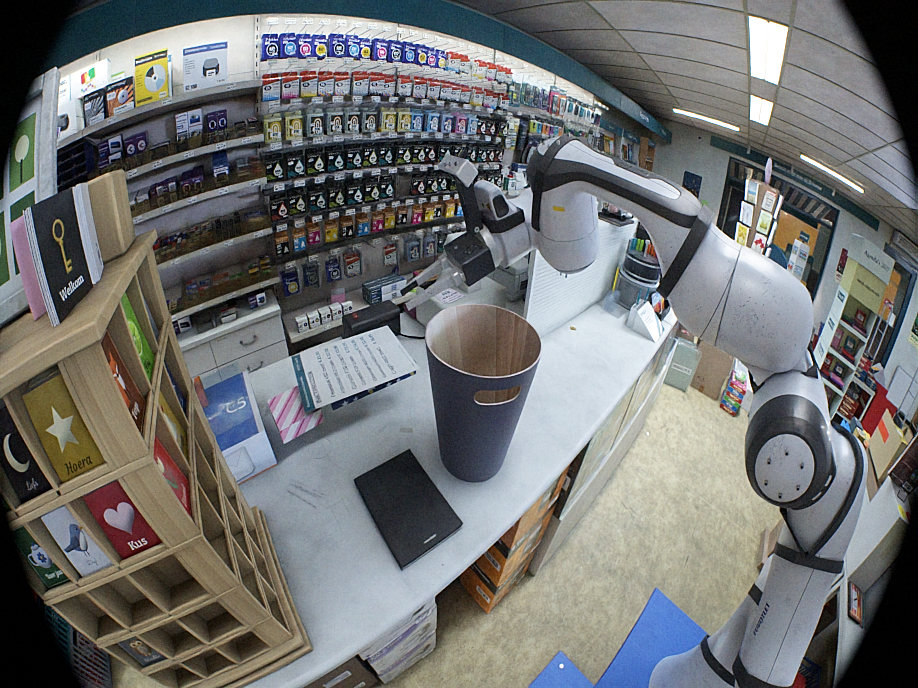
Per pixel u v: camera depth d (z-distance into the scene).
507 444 0.647
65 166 0.650
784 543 0.222
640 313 1.239
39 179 0.094
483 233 0.496
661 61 2.293
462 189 0.456
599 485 1.632
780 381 0.223
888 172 0.882
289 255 1.962
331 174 1.982
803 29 0.617
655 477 1.889
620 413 1.211
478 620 1.247
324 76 1.496
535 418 0.844
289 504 0.583
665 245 0.299
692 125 4.714
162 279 1.410
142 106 0.829
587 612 1.251
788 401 0.194
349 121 1.731
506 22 2.393
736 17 0.968
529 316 1.049
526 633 1.194
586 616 1.235
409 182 2.426
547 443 0.776
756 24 0.910
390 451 0.730
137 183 1.106
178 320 1.439
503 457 0.675
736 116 2.811
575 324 1.265
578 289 1.242
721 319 0.272
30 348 0.075
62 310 0.102
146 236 0.245
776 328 0.213
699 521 1.573
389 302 1.103
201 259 1.567
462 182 0.424
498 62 2.474
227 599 0.249
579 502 1.317
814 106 1.211
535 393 0.924
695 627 0.498
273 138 1.468
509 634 1.193
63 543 0.102
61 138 0.546
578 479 1.091
